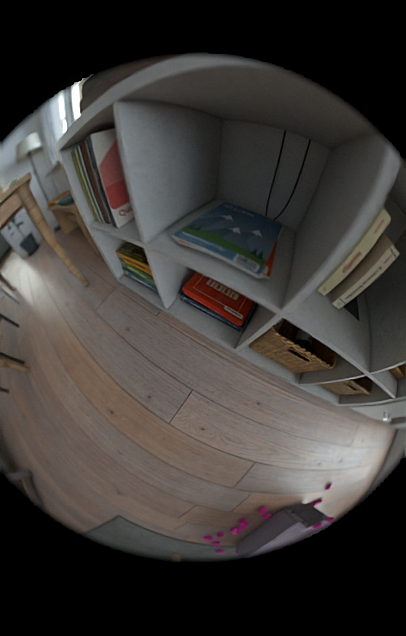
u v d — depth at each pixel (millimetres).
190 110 112
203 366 564
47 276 808
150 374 541
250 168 321
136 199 222
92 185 262
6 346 472
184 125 146
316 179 221
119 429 412
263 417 453
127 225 377
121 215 354
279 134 162
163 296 550
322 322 235
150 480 294
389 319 146
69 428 359
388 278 165
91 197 309
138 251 558
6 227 512
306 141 133
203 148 243
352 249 154
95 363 543
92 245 794
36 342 547
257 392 508
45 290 738
